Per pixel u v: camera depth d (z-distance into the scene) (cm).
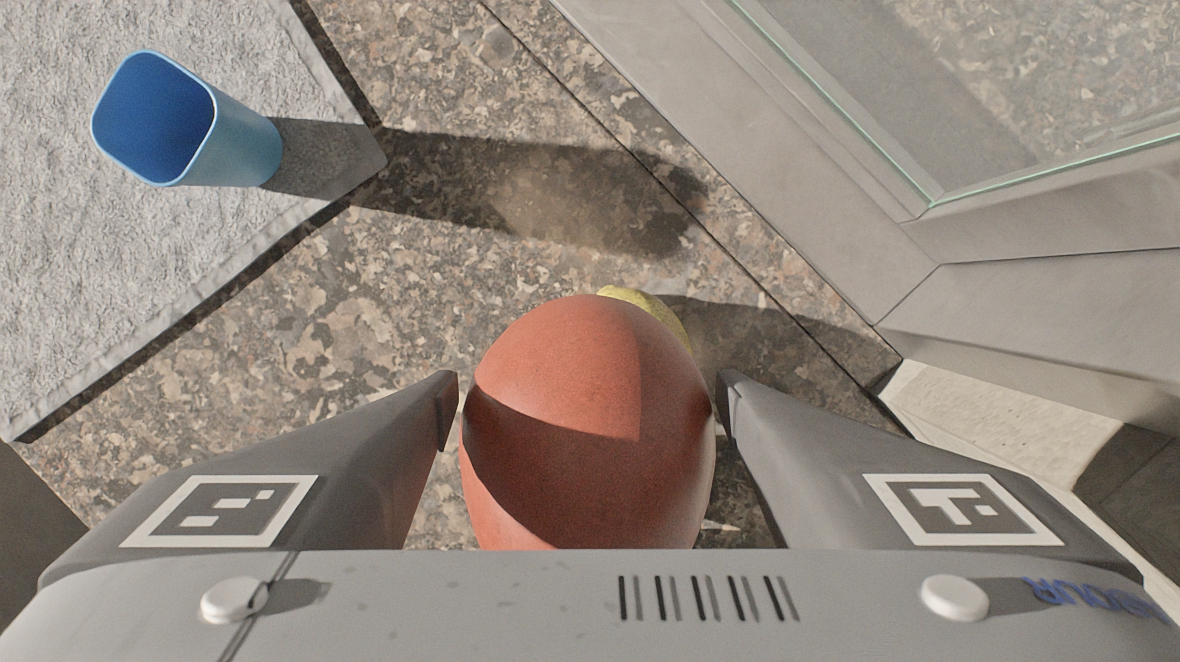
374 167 50.2
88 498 53.8
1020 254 36.0
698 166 48.9
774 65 43.9
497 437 15.3
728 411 15.8
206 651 6.5
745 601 7.1
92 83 51.6
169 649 6.6
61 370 52.9
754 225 48.8
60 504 157.6
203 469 11.0
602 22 48.2
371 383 51.5
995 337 32.0
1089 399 26.8
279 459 11.5
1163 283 25.0
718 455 49.8
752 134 47.8
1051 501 10.2
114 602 7.3
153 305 52.1
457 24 49.7
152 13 50.9
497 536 15.2
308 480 10.7
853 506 10.1
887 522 9.7
